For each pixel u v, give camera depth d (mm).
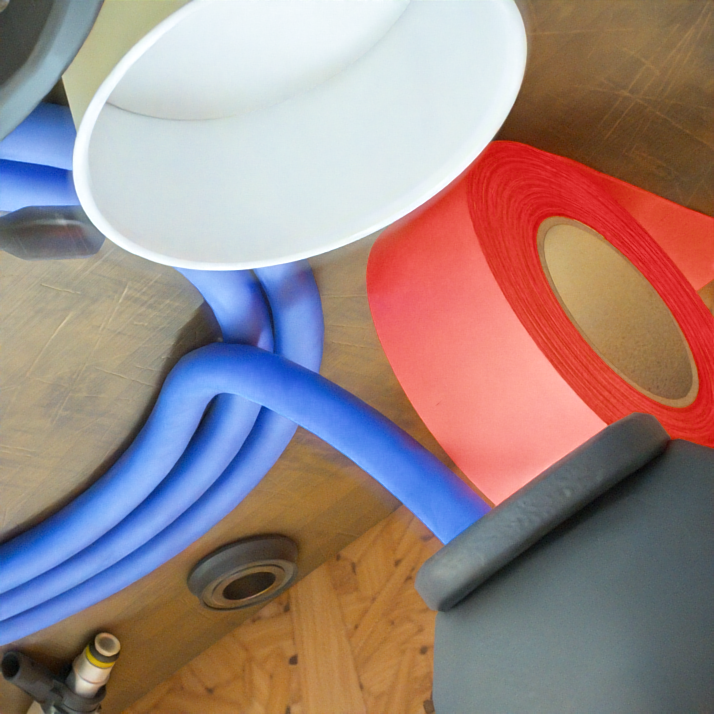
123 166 361
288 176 379
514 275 392
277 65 376
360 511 570
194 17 356
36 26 295
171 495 501
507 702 91
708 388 429
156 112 375
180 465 497
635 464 92
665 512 91
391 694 569
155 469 483
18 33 300
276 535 565
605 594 89
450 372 390
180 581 569
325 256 450
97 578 529
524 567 93
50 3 289
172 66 366
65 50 295
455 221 397
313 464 535
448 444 392
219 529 549
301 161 380
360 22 374
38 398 459
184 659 617
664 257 459
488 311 384
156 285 437
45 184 377
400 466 391
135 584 560
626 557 90
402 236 412
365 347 492
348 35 376
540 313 390
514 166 427
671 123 453
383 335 401
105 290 431
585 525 92
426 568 94
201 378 447
